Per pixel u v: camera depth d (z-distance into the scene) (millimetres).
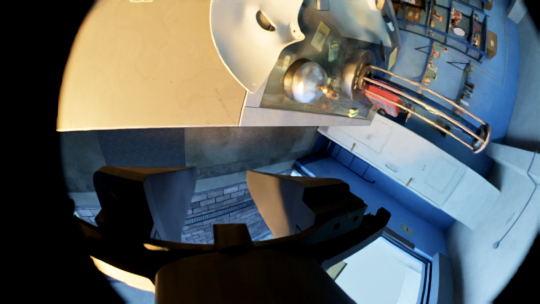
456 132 1512
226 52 146
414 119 1942
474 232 783
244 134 1350
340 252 50
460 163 1101
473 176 989
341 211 56
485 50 862
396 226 1498
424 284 731
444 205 1201
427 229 1508
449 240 1185
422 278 802
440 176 1255
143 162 649
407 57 1920
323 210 53
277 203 75
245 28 155
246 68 168
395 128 1618
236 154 1379
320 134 2458
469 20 1025
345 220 55
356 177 2450
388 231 1363
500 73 863
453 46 1382
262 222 2514
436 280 592
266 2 150
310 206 55
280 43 189
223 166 1313
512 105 762
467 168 1056
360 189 2128
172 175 50
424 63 1757
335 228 54
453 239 1112
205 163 1137
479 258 423
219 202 1459
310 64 237
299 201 60
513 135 698
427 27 1399
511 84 725
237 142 1326
